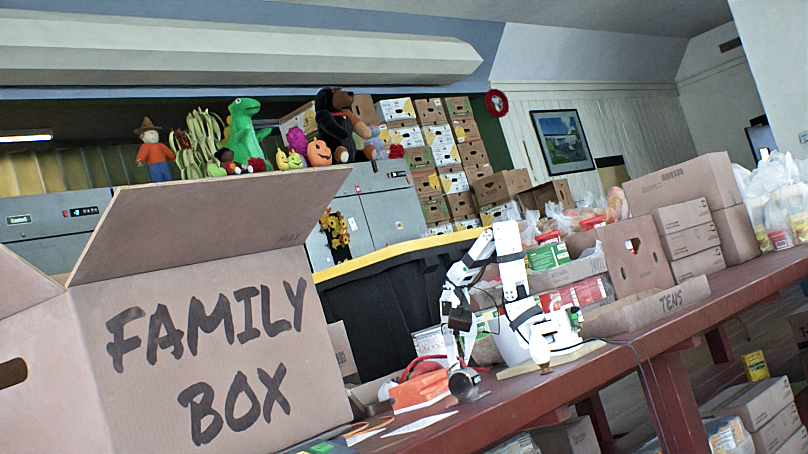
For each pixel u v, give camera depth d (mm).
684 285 2244
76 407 1145
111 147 9492
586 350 1815
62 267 5345
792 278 2579
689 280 2271
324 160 7243
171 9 7485
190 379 1230
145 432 1159
